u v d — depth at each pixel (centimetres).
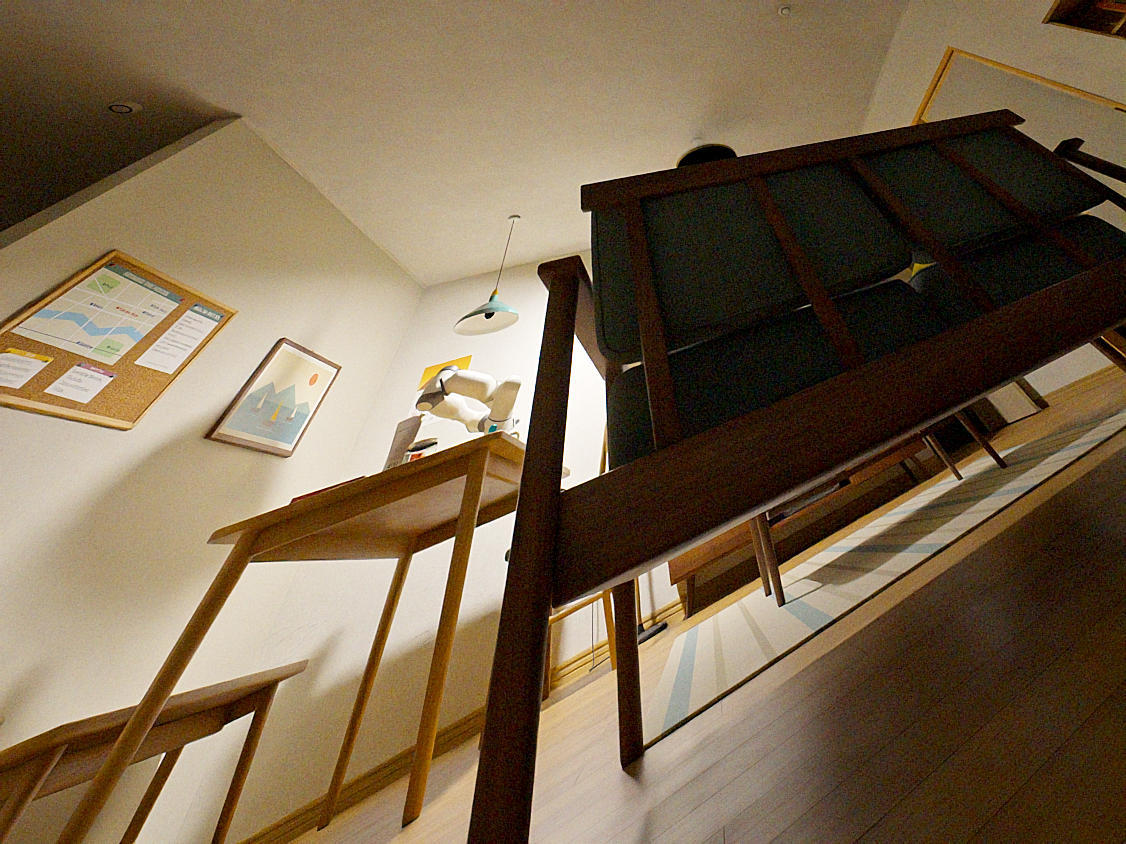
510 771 24.0
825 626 62.8
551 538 34.3
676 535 35.2
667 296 61.2
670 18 239.2
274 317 190.9
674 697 66.1
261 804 131.8
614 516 36.3
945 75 277.3
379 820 91.7
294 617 167.2
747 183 84.0
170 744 114.2
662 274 64.2
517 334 285.1
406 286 295.4
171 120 185.1
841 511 202.3
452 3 193.6
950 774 25.1
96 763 100.4
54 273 123.8
